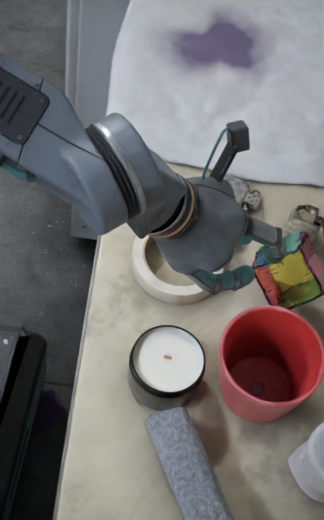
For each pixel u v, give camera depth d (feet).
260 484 3.368
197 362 3.407
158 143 3.987
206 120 4.066
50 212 7.238
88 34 5.185
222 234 2.940
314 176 3.974
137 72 4.145
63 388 6.607
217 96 4.126
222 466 3.388
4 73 2.529
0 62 2.529
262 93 4.160
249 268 3.356
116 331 3.593
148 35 4.253
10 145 2.533
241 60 4.241
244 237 3.390
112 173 2.561
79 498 3.290
